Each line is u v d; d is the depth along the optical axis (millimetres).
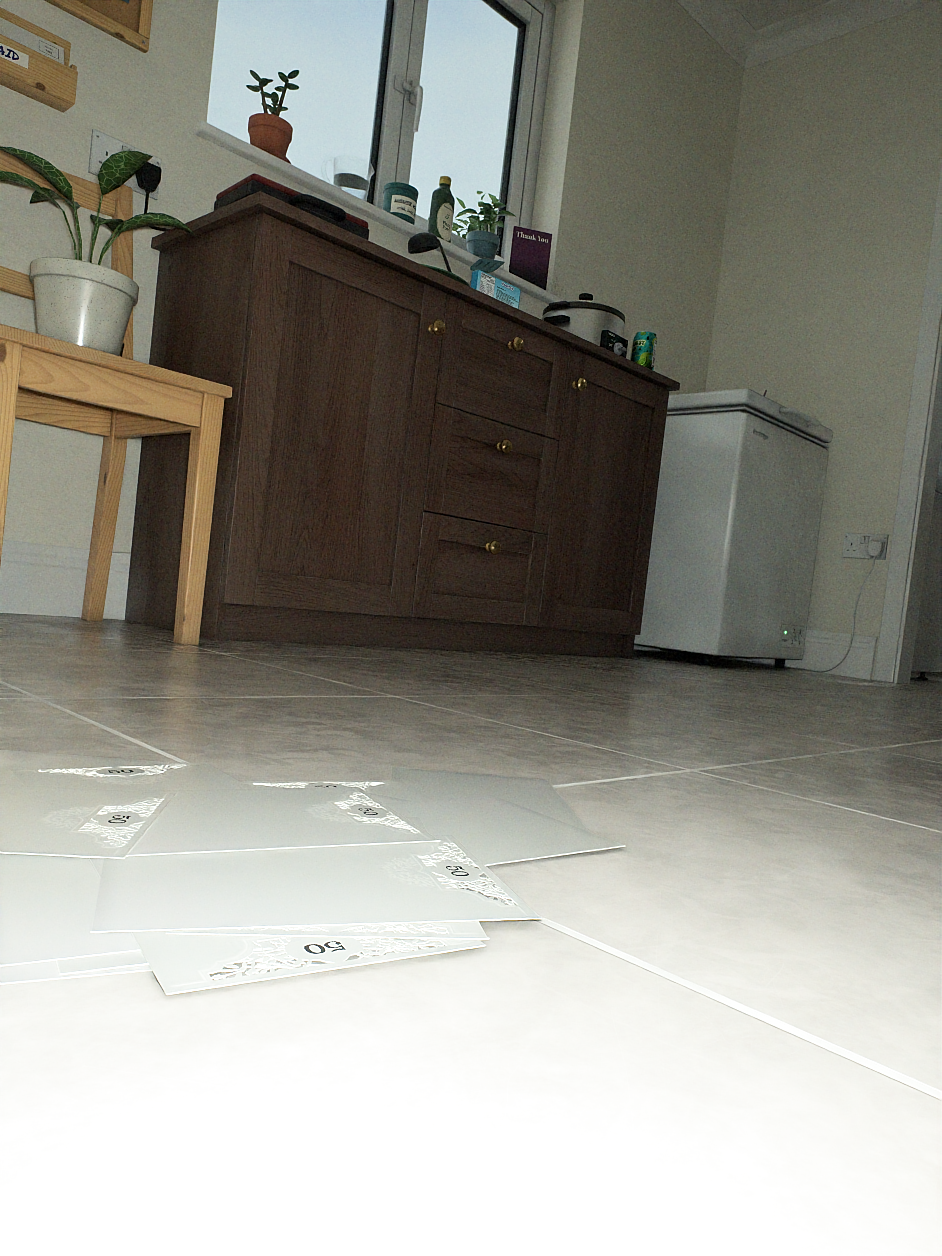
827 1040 322
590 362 2358
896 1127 269
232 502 1673
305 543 1800
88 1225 194
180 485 1815
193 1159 220
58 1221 195
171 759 654
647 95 3090
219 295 1742
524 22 2826
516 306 2204
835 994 363
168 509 1846
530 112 2865
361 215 2313
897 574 2990
